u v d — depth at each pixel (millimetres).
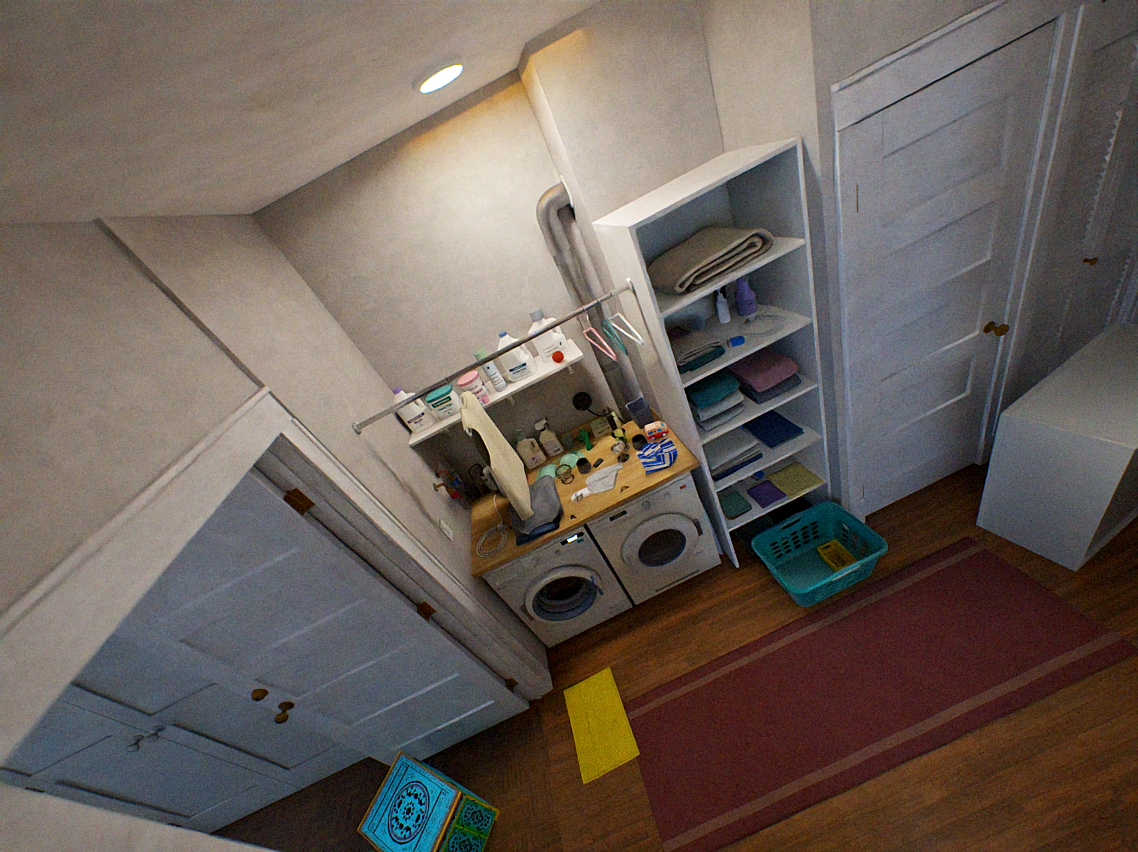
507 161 1770
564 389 2373
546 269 2025
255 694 1665
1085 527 1579
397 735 2084
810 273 1530
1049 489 1616
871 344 1671
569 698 2168
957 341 1777
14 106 538
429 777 1819
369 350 2031
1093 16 1219
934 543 2016
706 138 1635
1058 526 1665
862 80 1166
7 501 611
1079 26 1217
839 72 1161
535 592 2088
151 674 1733
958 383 1913
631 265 1468
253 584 1419
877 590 1956
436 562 1712
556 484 2250
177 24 550
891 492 2200
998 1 1129
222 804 2300
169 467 849
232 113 843
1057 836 1241
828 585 2068
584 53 1422
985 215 1504
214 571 1371
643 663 2155
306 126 1105
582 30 1391
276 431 1200
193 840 612
